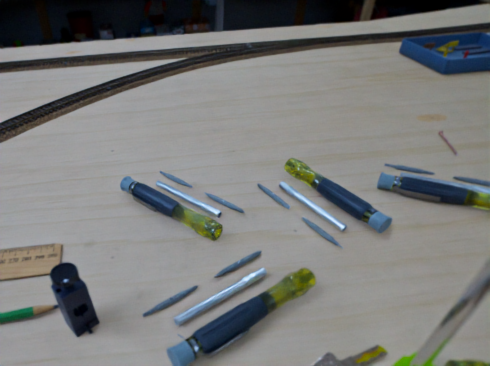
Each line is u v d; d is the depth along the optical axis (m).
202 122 0.461
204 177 0.369
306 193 0.343
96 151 0.417
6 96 0.554
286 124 0.448
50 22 2.593
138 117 0.479
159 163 0.392
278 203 0.333
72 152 0.418
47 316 0.250
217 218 0.321
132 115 0.485
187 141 0.426
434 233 0.296
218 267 0.278
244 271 0.274
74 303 0.220
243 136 0.430
